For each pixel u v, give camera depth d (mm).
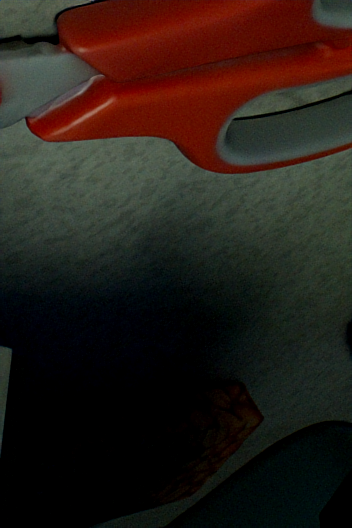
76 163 243
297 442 413
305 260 325
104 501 337
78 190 250
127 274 285
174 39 208
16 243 253
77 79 209
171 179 264
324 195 304
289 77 234
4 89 202
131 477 334
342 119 263
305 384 392
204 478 363
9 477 128
